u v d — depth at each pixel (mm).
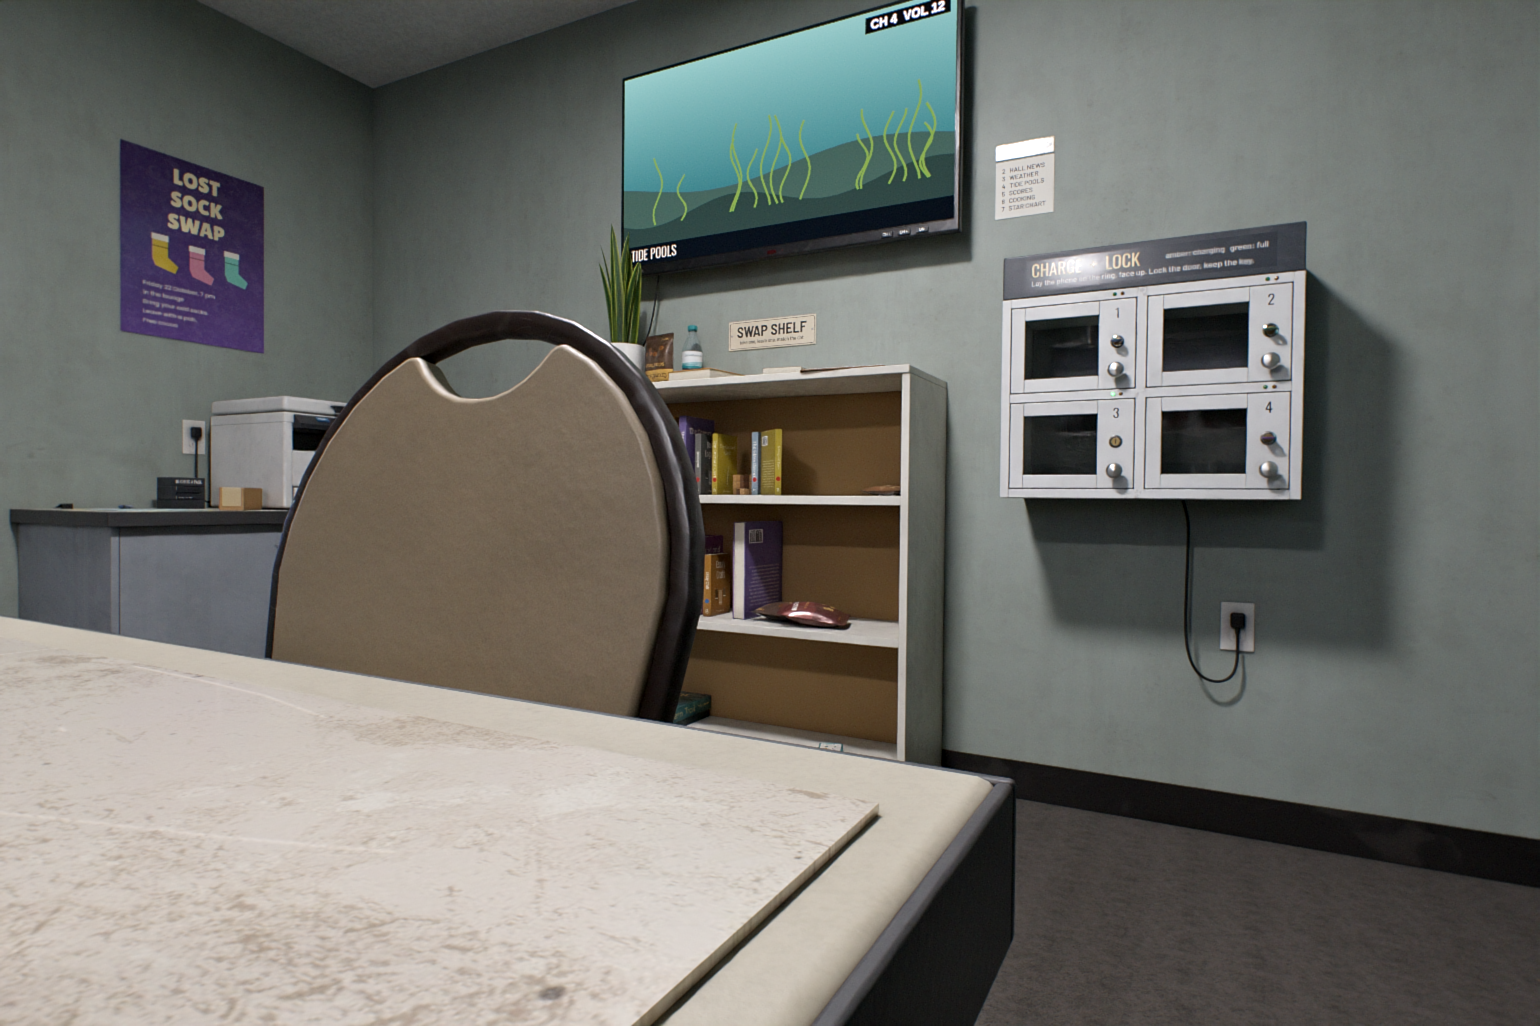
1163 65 2042
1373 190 1849
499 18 2892
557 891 94
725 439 2431
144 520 2207
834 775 140
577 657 576
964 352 2277
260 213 3001
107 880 95
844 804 122
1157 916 1592
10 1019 70
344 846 105
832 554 2451
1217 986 1362
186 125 2784
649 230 2640
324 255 3224
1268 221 1942
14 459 2399
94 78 2554
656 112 2623
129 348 2649
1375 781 1857
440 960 80
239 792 124
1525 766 1737
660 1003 74
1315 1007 1308
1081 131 2132
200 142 2824
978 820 123
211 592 2386
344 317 3302
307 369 3171
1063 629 2164
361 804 120
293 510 737
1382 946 1492
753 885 96
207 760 139
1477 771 1774
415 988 75
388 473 687
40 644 252
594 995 74
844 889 99
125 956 80
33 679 197
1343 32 1871
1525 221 1729
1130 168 2079
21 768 134
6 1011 71
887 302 2379
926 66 2216
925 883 103
